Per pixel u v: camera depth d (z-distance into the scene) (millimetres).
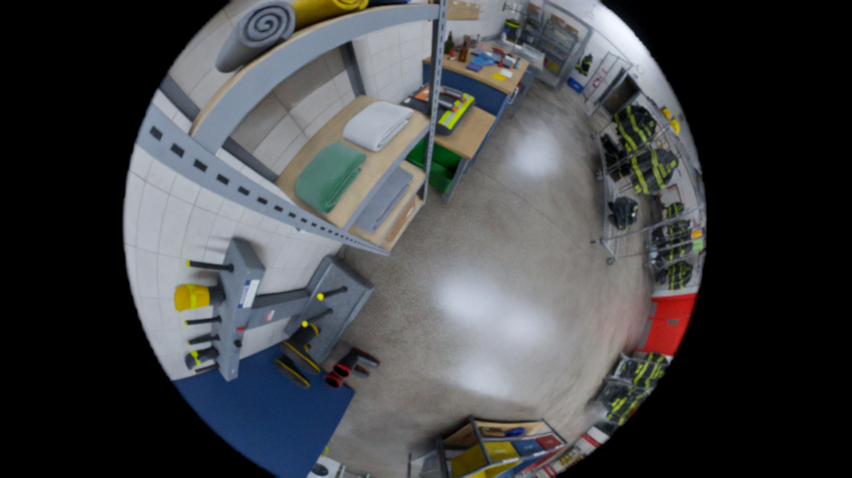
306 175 434
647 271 1074
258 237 535
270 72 79
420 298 1278
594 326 1057
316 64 329
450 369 1103
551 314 1181
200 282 247
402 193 898
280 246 700
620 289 1126
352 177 468
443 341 1180
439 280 1312
